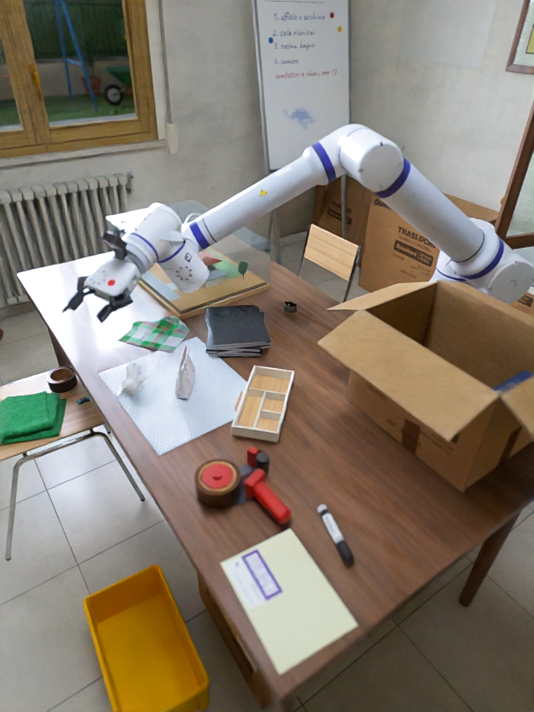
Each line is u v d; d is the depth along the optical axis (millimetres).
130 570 1772
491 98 2697
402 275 3185
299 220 4107
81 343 1605
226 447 1252
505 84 2614
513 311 1285
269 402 1383
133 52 2777
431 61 2915
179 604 1677
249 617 912
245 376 1487
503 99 2647
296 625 901
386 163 1234
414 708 1448
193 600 1690
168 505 1106
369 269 3416
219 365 1523
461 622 1651
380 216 3178
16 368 2697
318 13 2907
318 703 1452
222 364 1527
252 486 1095
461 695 1478
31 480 2085
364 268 3454
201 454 1231
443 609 1685
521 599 1720
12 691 1458
